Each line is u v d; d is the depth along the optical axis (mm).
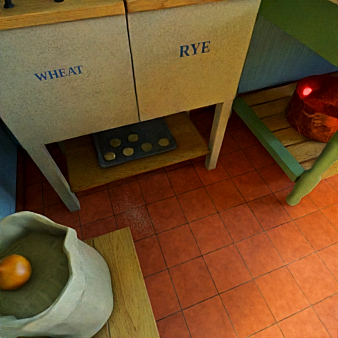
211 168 1225
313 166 907
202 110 1496
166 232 1027
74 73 607
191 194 1144
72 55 573
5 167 1025
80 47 566
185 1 560
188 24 616
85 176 1033
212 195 1142
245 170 1235
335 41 699
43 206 1097
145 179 1195
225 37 681
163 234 1021
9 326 392
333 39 703
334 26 690
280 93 1361
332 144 793
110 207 1097
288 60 1440
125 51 611
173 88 753
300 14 782
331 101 1288
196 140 1170
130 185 1172
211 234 1023
